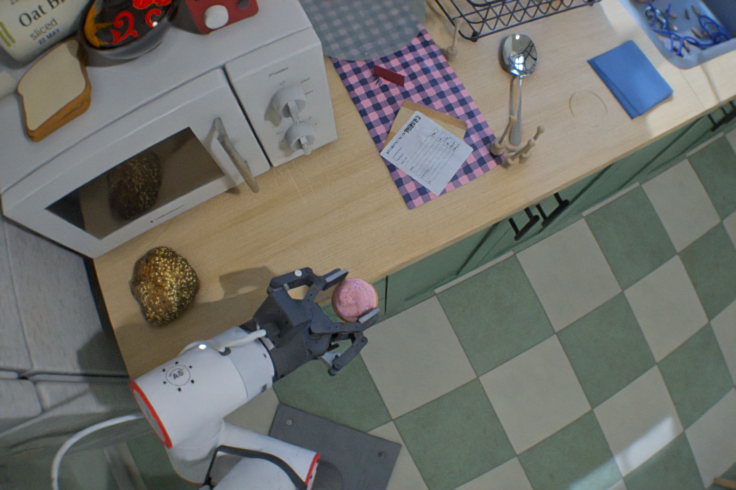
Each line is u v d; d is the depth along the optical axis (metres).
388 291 1.076
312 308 0.583
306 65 0.547
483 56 0.822
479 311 1.606
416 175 0.755
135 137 0.503
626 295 1.618
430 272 1.171
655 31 1.054
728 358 1.542
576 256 1.658
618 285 1.628
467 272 1.502
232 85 0.519
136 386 0.417
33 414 0.461
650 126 0.790
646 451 1.458
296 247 0.727
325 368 1.554
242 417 1.504
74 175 0.496
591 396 1.522
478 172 0.759
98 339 0.727
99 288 0.816
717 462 1.427
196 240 0.729
